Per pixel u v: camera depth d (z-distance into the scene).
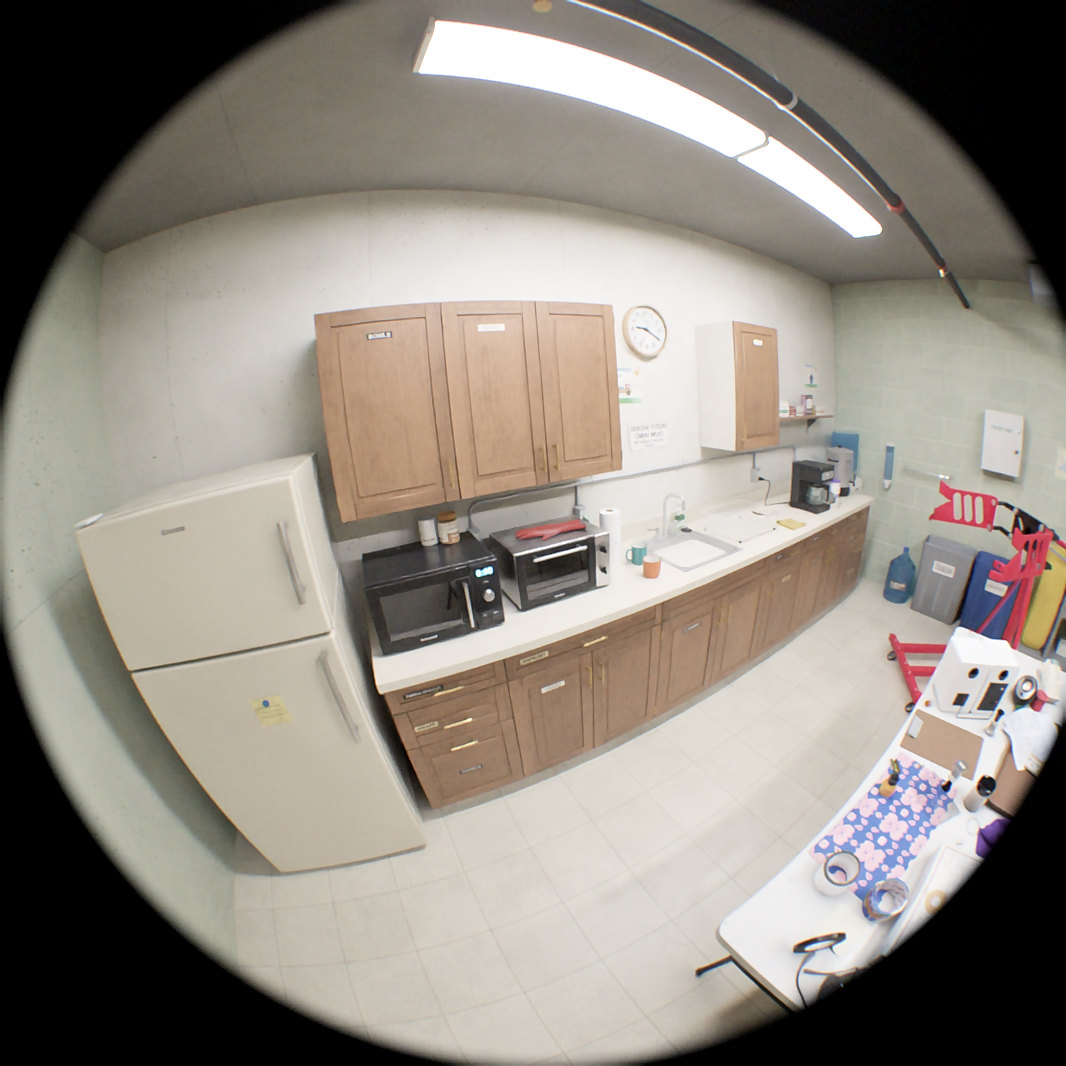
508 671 1.479
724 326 2.033
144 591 0.739
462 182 1.405
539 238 1.706
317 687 1.029
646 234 1.942
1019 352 1.415
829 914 0.449
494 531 1.979
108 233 0.681
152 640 0.765
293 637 0.971
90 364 0.868
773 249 2.219
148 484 1.193
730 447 2.224
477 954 0.886
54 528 0.665
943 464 2.310
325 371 1.215
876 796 0.706
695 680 2.054
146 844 0.589
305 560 0.949
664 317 2.122
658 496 2.392
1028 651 1.368
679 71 0.674
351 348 1.236
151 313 1.024
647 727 2.041
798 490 2.563
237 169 0.811
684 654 1.939
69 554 0.738
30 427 0.528
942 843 0.423
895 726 1.561
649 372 2.161
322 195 1.229
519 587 1.605
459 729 1.447
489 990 0.734
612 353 1.682
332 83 0.586
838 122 0.708
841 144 0.637
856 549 2.766
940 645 1.878
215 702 0.883
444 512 1.662
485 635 1.501
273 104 0.573
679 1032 0.491
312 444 1.515
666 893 1.096
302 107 0.644
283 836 1.052
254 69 0.392
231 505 0.830
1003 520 1.833
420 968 0.798
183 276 1.052
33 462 0.556
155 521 0.733
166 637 0.787
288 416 1.441
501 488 1.609
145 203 0.681
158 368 1.110
